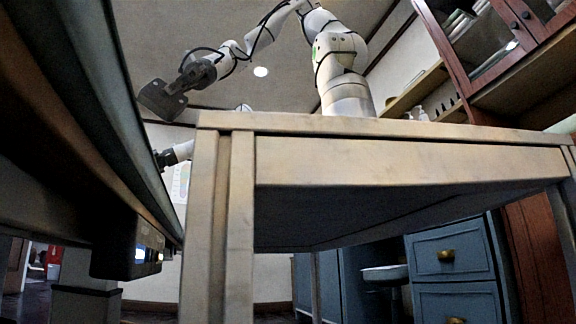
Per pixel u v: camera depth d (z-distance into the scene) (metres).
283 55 2.680
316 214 0.452
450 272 0.831
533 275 0.572
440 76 1.453
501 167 0.180
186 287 0.122
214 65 0.613
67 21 0.086
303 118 0.177
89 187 0.204
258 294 2.646
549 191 0.212
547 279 0.527
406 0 1.887
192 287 0.122
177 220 0.763
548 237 0.556
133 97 0.203
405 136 0.181
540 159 0.190
